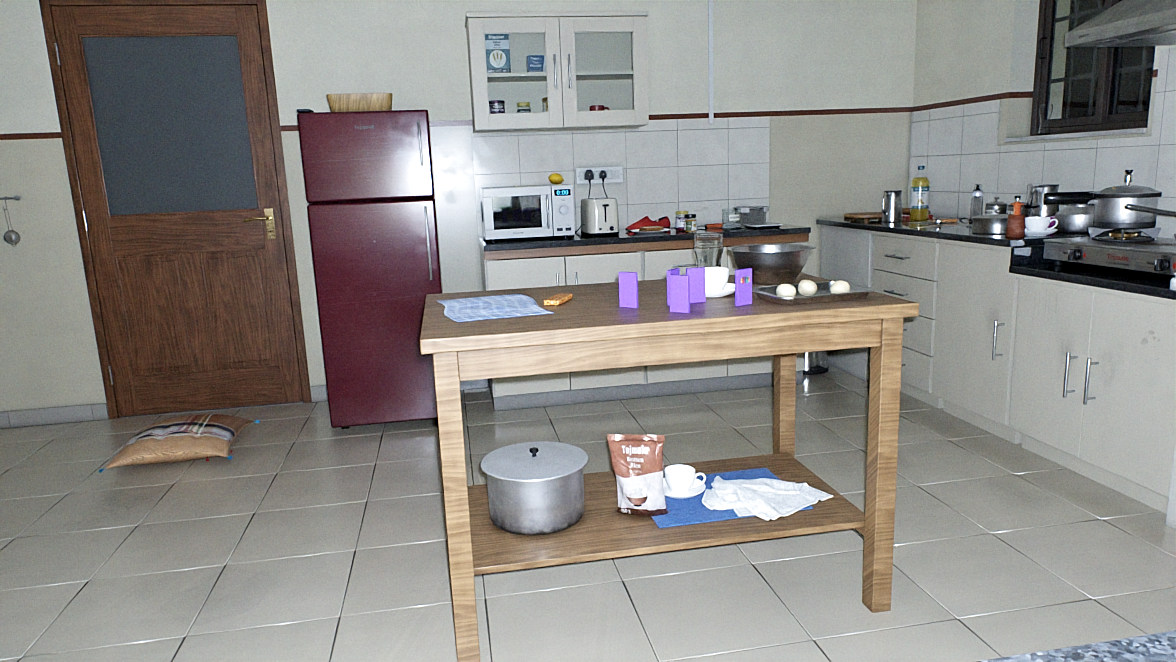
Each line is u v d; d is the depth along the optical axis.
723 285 2.113
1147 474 2.565
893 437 1.985
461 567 1.850
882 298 1.979
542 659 1.939
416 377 3.736
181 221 4.034
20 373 4.041
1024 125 3.869
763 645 1.959
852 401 3.929
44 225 3.929
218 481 3.208
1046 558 2.324
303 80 4.008
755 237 4.035
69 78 3.823
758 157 4.493
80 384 4.101
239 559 2.527
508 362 1.783
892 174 4.663
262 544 2.626
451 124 4.174
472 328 1.808
